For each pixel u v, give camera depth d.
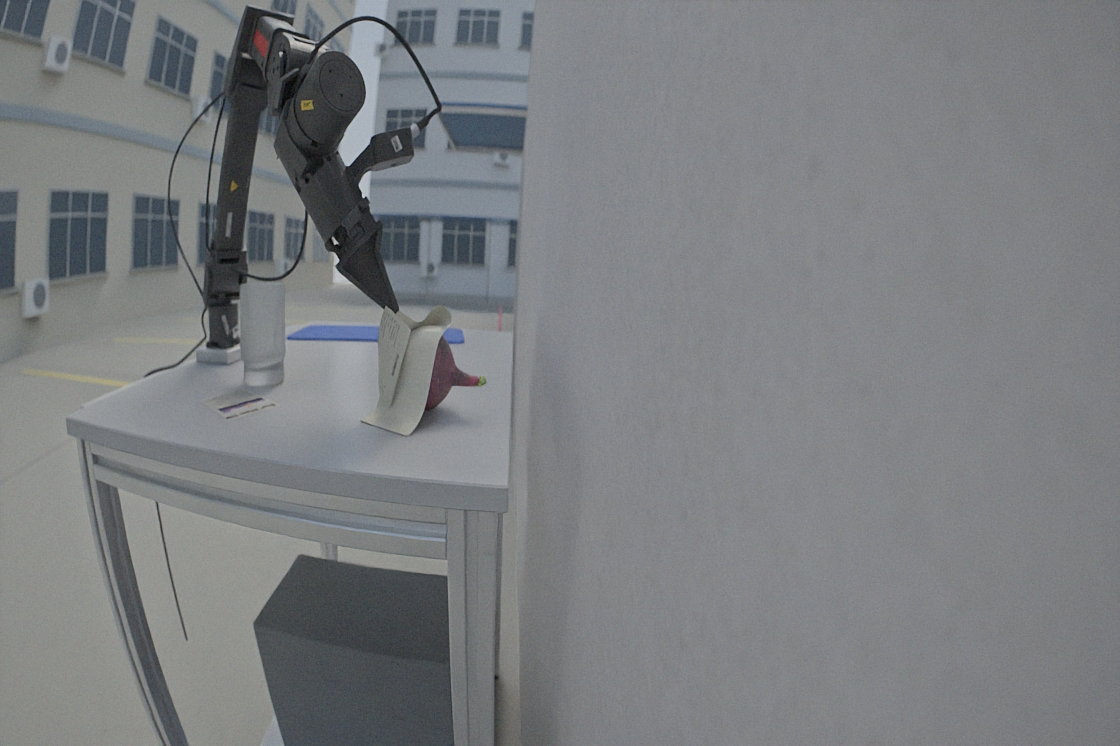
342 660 0.625
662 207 0.184
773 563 0.092
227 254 0.572
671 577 0.157
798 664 0.077
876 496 0.060
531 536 0.967
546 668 0.557
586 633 0.309
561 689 0.414
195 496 0.334
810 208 0.082
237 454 0.321
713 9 0.123
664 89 0.178
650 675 0.169
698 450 0.141
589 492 0.328
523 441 1.607
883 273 0.060
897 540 0.054
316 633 0.632
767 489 0.098
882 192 0.059
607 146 0.302
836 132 0.070
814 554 0.077
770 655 0.088
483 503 0.341
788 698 0.078
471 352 0.850
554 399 0.603
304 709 0.641
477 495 0.340
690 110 0.149
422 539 0.354
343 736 0.655
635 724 0.181
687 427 0.152
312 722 0.647
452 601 0.366
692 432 0.147
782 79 0.088
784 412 0.093
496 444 0.420
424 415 0.477
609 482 0.266
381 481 0.333
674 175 0.168
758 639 0.094
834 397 0.074
